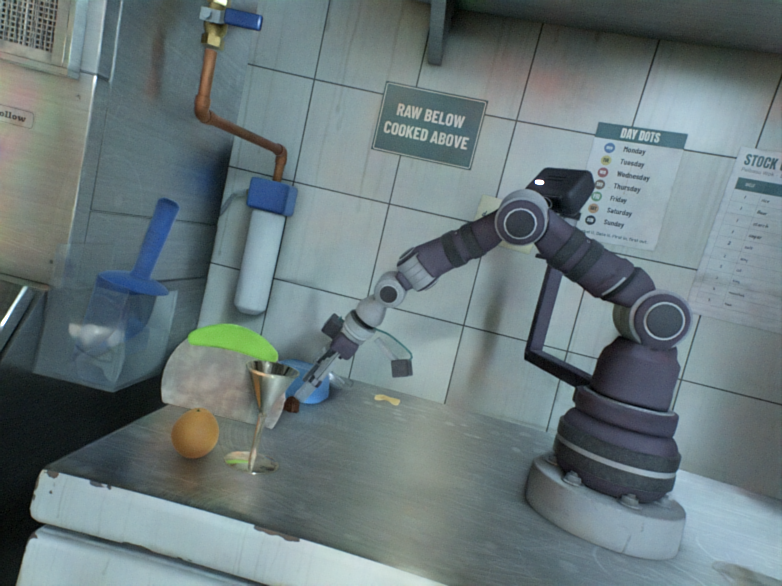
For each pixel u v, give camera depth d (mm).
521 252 1259
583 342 1255
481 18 1240
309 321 1332
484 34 1241
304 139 1305
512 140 1247
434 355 1299
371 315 858
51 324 828
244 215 1335
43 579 638
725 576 754
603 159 1225
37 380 831
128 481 628
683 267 1220
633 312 762
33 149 819
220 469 696
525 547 686
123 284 813
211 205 1199
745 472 1232
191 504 614
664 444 754
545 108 1235
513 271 1264
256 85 1312
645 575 698
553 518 764
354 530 628
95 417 988
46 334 823
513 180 1252
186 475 665
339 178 1301
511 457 979
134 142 907
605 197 1229
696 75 1196
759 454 1227
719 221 1206
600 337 1250
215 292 1357
